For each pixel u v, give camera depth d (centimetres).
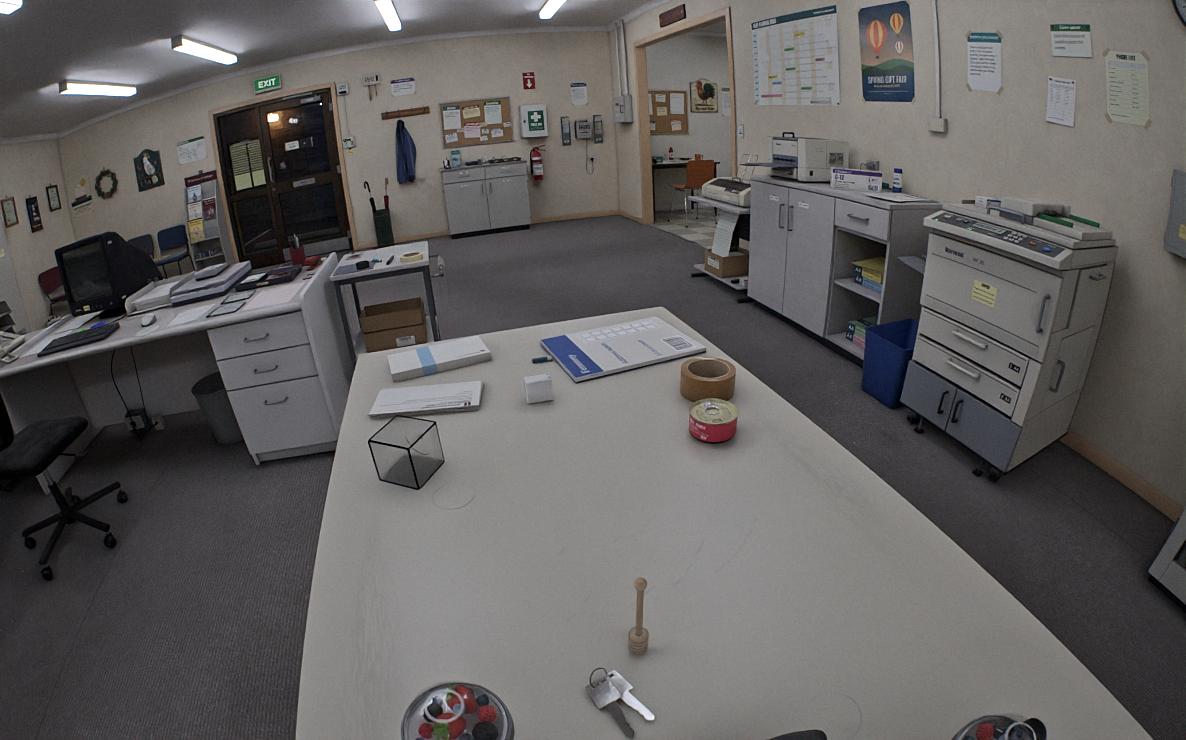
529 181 664.1
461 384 103.7
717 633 48.6
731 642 47.2
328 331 218.0
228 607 134.3
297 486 194.8
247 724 97.4
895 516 59.6
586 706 42.3
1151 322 115.1
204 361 240.2
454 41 568.5
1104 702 25.0
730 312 337.6
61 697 87.2
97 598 127.9
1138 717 53.1
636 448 81.5
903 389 197.5
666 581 56.3
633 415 90.6
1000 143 174.8
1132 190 113.3
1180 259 97.1
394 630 51.5
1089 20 104.6
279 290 205.9
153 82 420.8
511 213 633.5
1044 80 139.3
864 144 266.6
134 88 398.6
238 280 229.4
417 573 59.7
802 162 267.1
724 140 702.1
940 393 176.2
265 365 190.8
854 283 250.7
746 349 283.6
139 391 234.8
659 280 412.1
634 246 525.3
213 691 104.8
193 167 540.9
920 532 55.9
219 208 559.1
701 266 404.1
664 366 107.1
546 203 681.3
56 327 207.2
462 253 554.4
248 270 244.9
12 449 130.2
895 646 42.0
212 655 116.2
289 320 186.8
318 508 182.0
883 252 260.1
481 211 623.5
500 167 607.6
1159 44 77.4
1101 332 141.2
